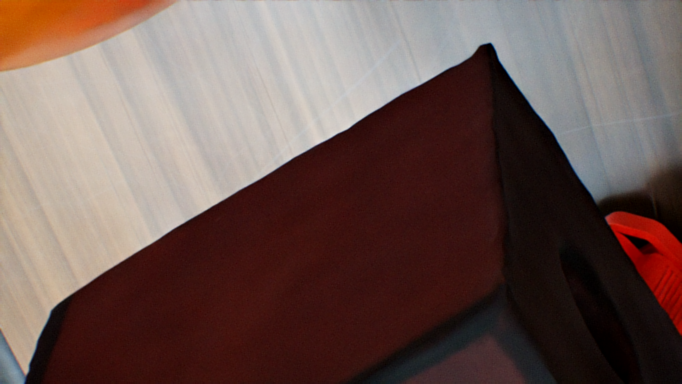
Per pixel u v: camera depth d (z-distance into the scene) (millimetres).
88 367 174
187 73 256
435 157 166
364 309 150
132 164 273
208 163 265
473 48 229
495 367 138
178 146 266
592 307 171
